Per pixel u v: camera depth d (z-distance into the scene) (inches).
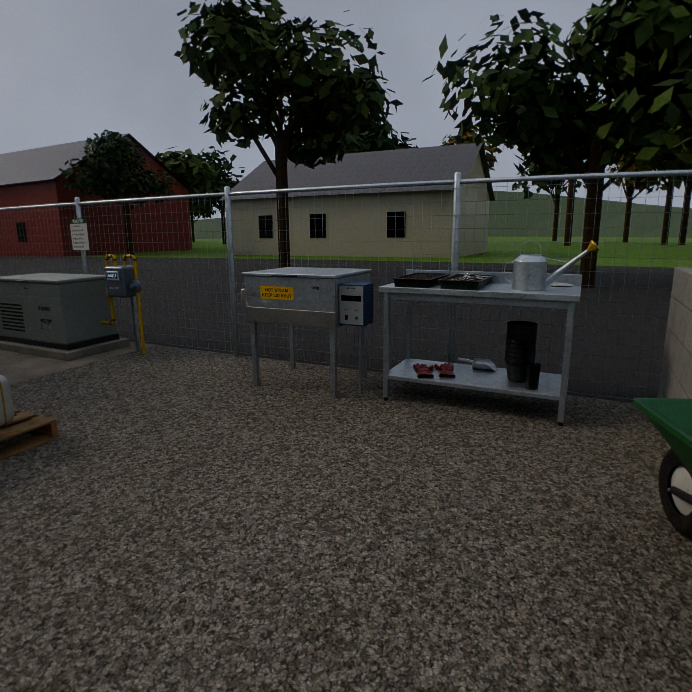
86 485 95.16
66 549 75.38
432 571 70.32
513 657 55.43
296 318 145.12
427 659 55.43
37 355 199.55
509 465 102.39
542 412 132.37
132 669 54.10
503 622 60.65
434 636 58.69
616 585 66.60
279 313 147.41
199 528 81.15
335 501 89.31
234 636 58.90
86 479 97.53
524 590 66.15
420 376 138.19
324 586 67.50
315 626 60.45
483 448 110.69
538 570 70.09
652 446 110.24
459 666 54.41
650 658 54.63
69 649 56.65
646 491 91.00
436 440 115.29
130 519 83.68
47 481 96.63
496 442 113.77
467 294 125.12
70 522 82.65
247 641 58.15
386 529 80.63
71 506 87.63
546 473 98.71
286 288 144.49
